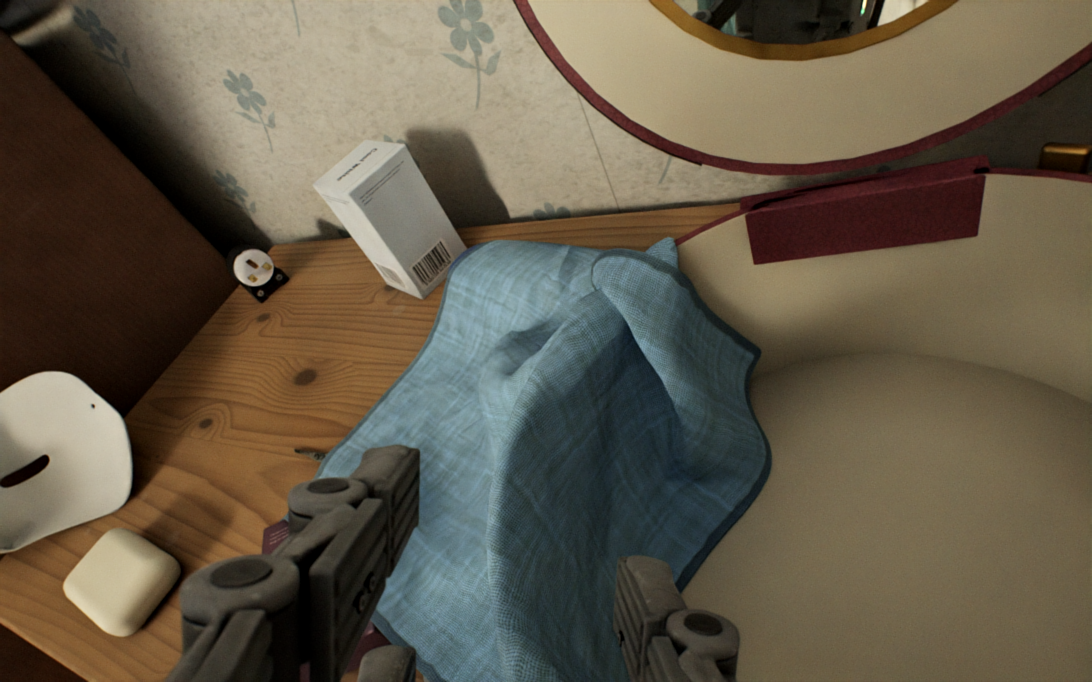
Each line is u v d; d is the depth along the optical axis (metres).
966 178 0.228
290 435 0.479
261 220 0.743
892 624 0.239
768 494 0.292
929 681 0.223
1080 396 0.265
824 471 0.288
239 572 0.085
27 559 0.509
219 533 0.438
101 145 0.606
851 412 0.302
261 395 0.532
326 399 0.491
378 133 0.559
